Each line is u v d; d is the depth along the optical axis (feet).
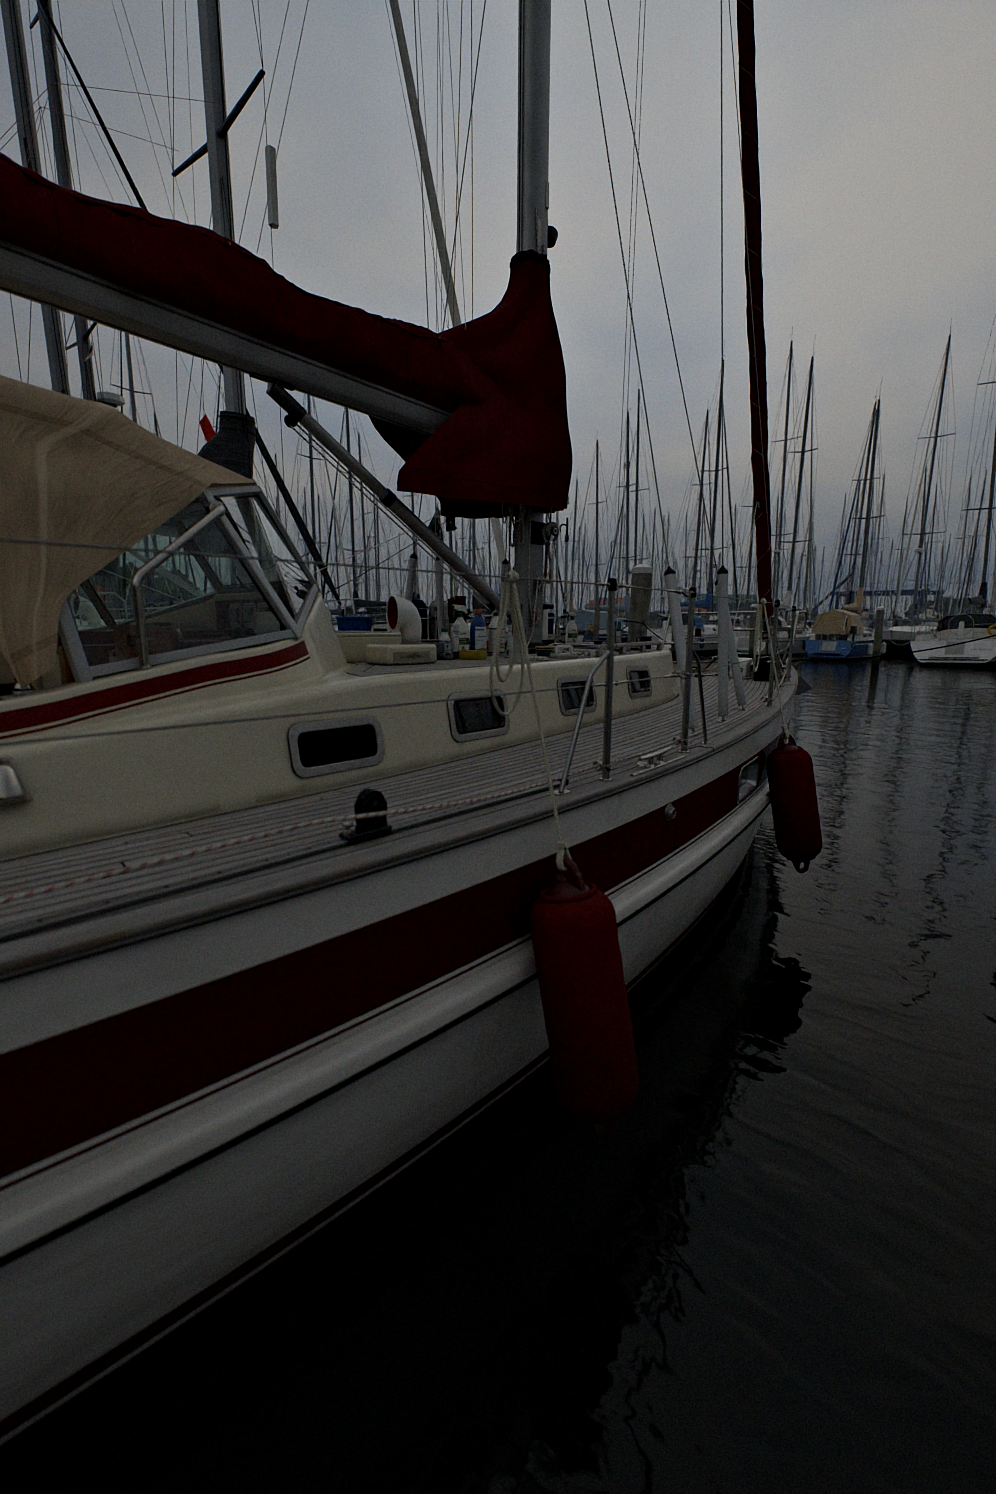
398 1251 5.418
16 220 6.896
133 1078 3.636
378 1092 4.988
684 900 8.950
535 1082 7.423
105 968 3.453
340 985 4.494
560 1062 5.507
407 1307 4.975
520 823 5.550
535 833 5.775
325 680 7.141
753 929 11.183
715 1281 5.187
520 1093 7.248
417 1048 5.168
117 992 3.511
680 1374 4.542
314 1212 5.036
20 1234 3.254
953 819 17.613
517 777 7.218
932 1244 5.509
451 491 11.393
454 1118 6.070
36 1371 3.755
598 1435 4.198
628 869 7.158
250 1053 4.100
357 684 7.006
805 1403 4.378
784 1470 4.030
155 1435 4.184
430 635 19.024
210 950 3.823
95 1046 3.478
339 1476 3.989
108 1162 3.568
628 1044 5.511
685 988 9.358
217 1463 4.047
